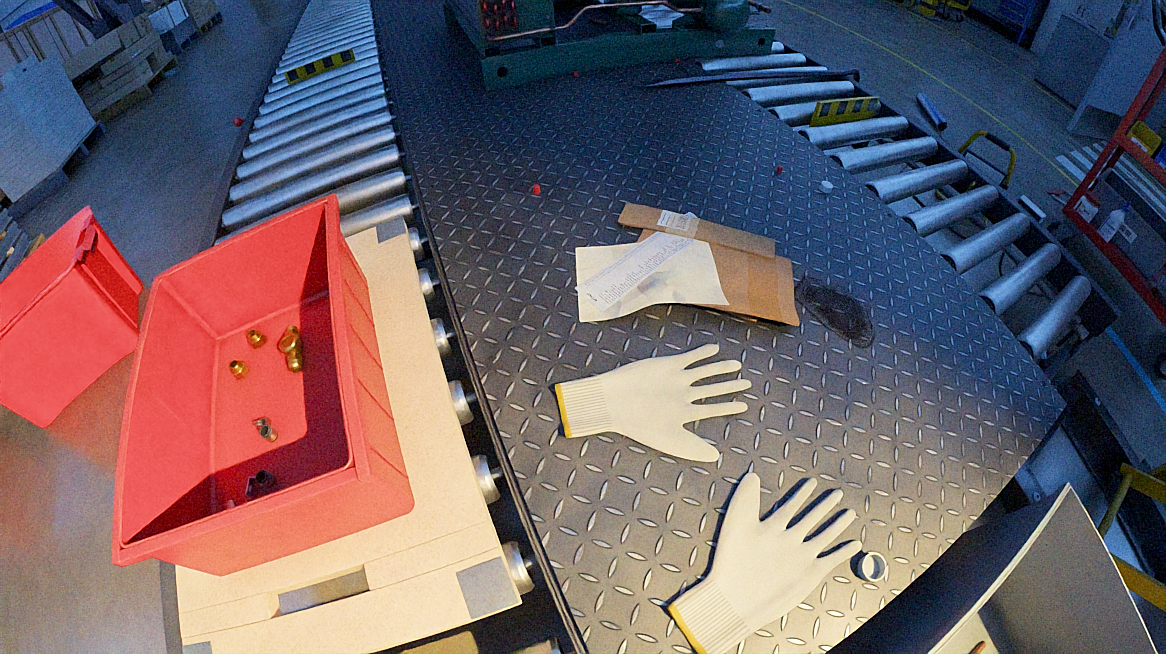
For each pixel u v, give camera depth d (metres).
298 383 0.523
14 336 0.605
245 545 0.339
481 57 0.986
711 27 1.046
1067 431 0.700
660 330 0.593
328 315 0.588
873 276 0.644
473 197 0.776
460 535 0.420
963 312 0.597
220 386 0.521
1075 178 1.428
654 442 0.492
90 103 2.284
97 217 1.429
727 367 0.544
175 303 0.478
